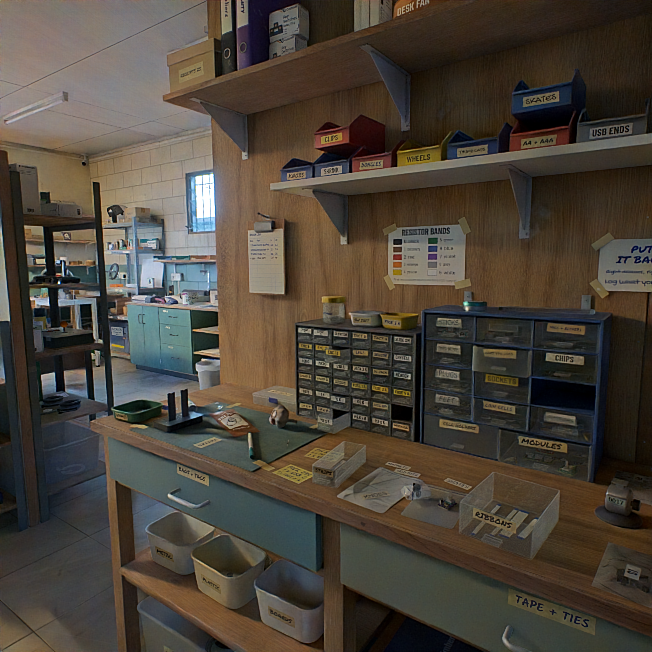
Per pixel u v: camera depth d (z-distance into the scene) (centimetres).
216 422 125.9
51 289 274.8
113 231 649.6
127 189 620.9
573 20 92.9
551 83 101.4
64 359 290.1
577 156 84.8
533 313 98.0
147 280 587.8
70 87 404.6
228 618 112.9
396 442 111.8
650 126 92.4
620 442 101.2
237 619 112.6
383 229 127.8
